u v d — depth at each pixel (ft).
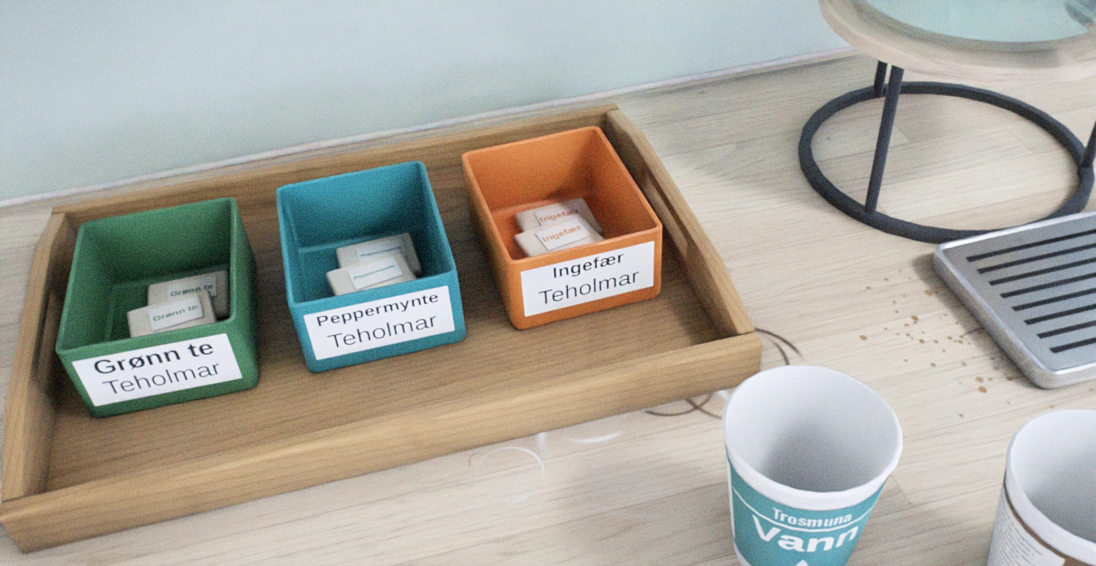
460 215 2.299
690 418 1.854
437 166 2.431
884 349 1.959
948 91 2.611
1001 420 1.813
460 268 2.160
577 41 2.591
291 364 1.971
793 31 2.738
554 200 2.303
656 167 2.196
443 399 1.881
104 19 2.254
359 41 2.440
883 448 1.482
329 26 2.397
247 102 2.468
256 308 2.073
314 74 2.466
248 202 2.362
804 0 2.684
